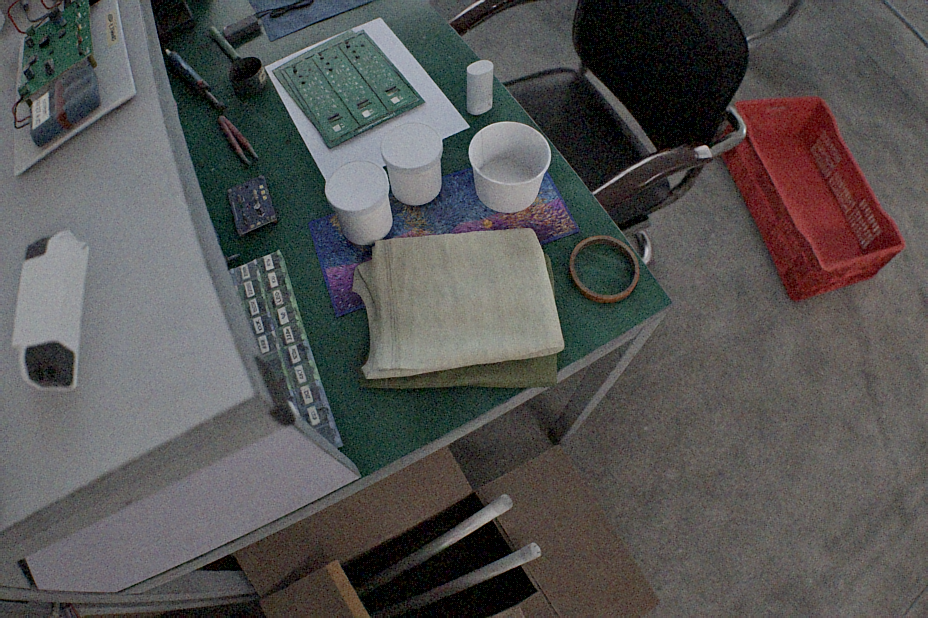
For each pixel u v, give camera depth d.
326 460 0.487
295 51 0.874
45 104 0.364
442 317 0.659
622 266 0.712
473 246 0.701
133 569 0.488
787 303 1.570
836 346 1.513
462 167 0.771
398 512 1.020
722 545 1.300
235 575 0.952
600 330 0.679
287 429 0.376
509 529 1.021
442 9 2.065
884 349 1.506
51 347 0.285
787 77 1.968
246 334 0.362
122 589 0.541
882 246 1.518
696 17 0.945
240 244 0.725
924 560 1.223
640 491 1.365
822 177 1.748
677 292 1.583
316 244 0.723
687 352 1.511
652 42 1.062
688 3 0.952
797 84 1.955
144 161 0.370
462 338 0.648
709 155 0.979
